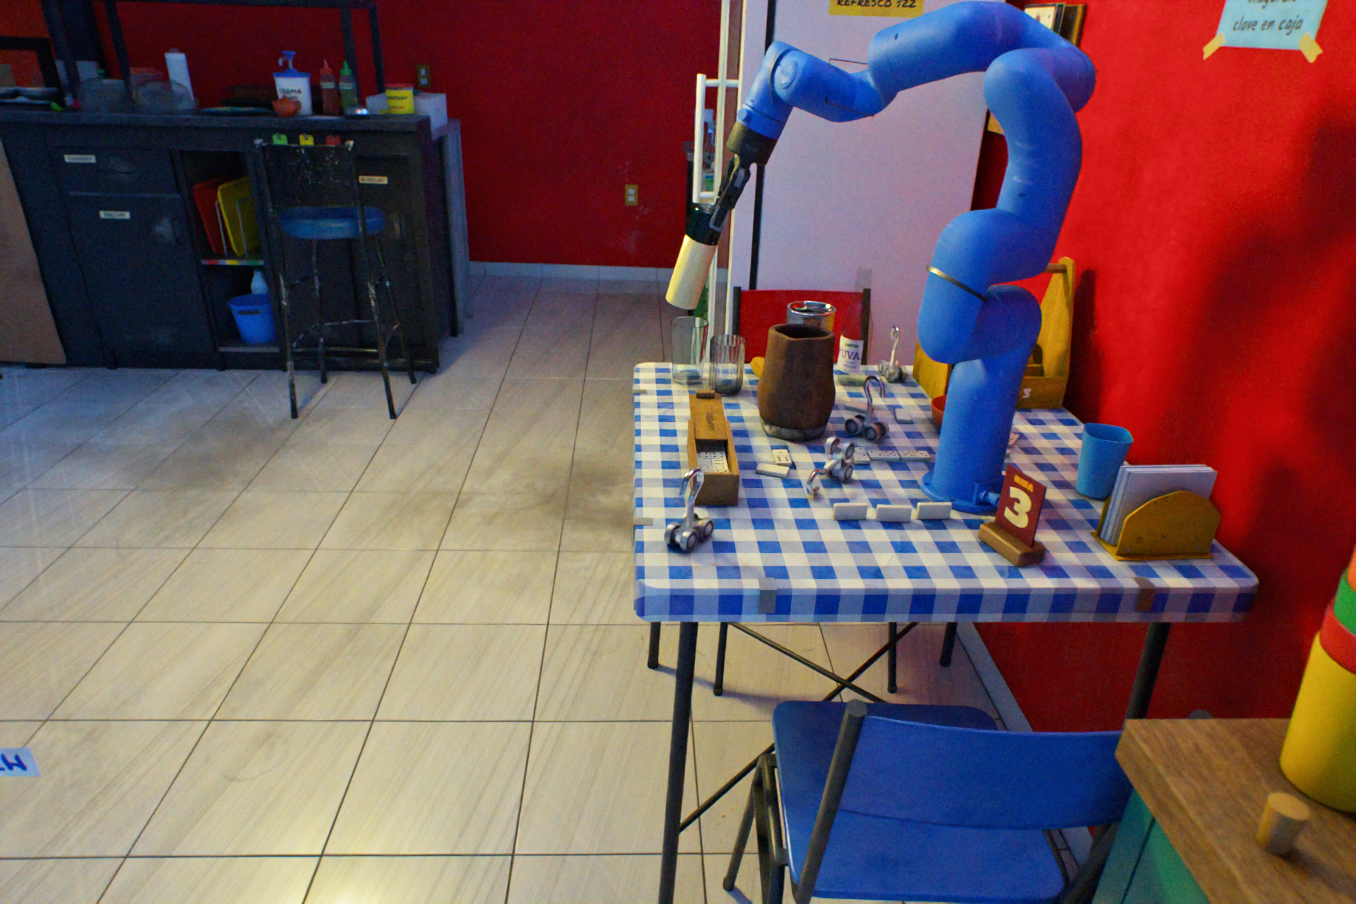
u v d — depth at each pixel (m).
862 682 2.024
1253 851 0.590
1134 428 1.430
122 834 1.592
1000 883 1.031
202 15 4.680
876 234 2.034
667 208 5.020
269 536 2.530
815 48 1.856
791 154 1.950
